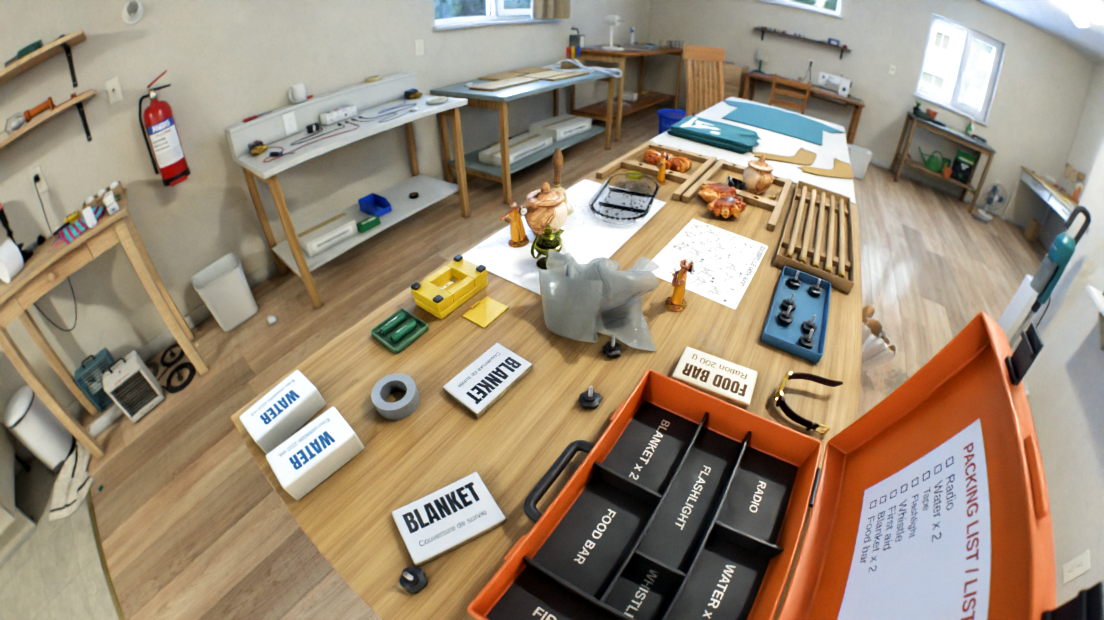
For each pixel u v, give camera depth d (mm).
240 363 1440
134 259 966
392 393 537
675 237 910
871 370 1532
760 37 4163
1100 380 571
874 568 226
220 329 1594
